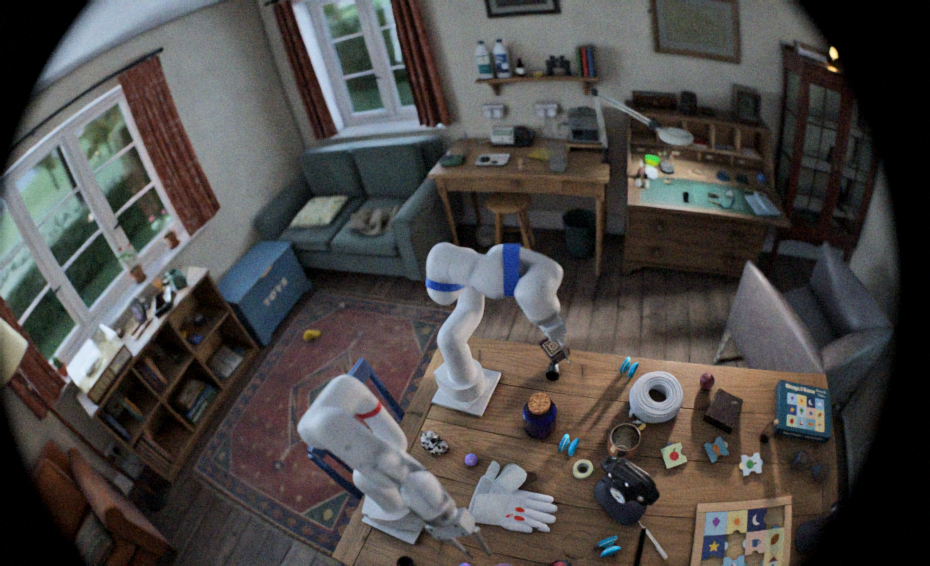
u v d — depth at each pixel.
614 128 2.433
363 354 2.575
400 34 2.392
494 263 0.882
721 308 2.197
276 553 1.638
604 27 1.986
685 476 0.921
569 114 2.278
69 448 1.568
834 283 1.313
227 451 2.162
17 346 1.064
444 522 0.734
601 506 0.928
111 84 1.656
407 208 2.547
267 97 2.973
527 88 2.481
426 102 2.692
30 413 1.316
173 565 1.552
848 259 1.815
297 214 3.318
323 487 1.912
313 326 2.871
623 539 0.847
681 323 2.207
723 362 1.922
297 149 3.425
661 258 2.417
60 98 1.327
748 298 1.506
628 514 0.873
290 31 2.584
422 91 2.695
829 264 1.368
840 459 1.185
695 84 1.972
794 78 1.533
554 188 2.338
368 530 1.019
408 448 1.211
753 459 0.865
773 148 1.953
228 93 2.596
